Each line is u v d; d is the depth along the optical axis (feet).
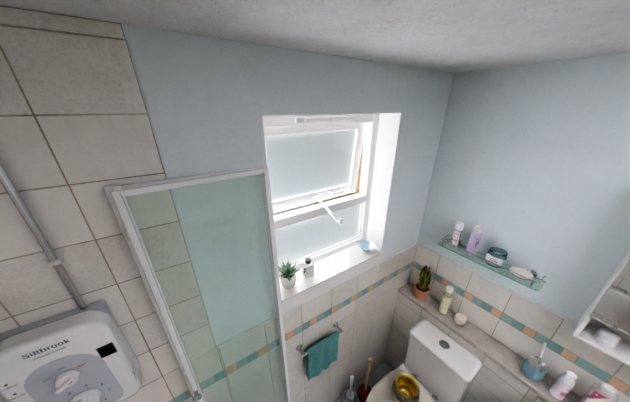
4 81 1.388
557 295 3.472
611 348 2.886
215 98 2.062
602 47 2.268
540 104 3.138
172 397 2.925
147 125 1.839
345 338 4.987
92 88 1.601
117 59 1.620
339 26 1.659
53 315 1.927
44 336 1.724
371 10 1.390
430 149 4.324
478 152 3.893
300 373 4.448
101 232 1.914
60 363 1.815
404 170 4.088
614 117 2.659
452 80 3.960
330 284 3.964
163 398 2.848
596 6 1.347
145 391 2.671
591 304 3.104
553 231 3.337
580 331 3.025
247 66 2.117
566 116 2.966
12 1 1.257
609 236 2.905
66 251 1.829
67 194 1.717
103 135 1.715
